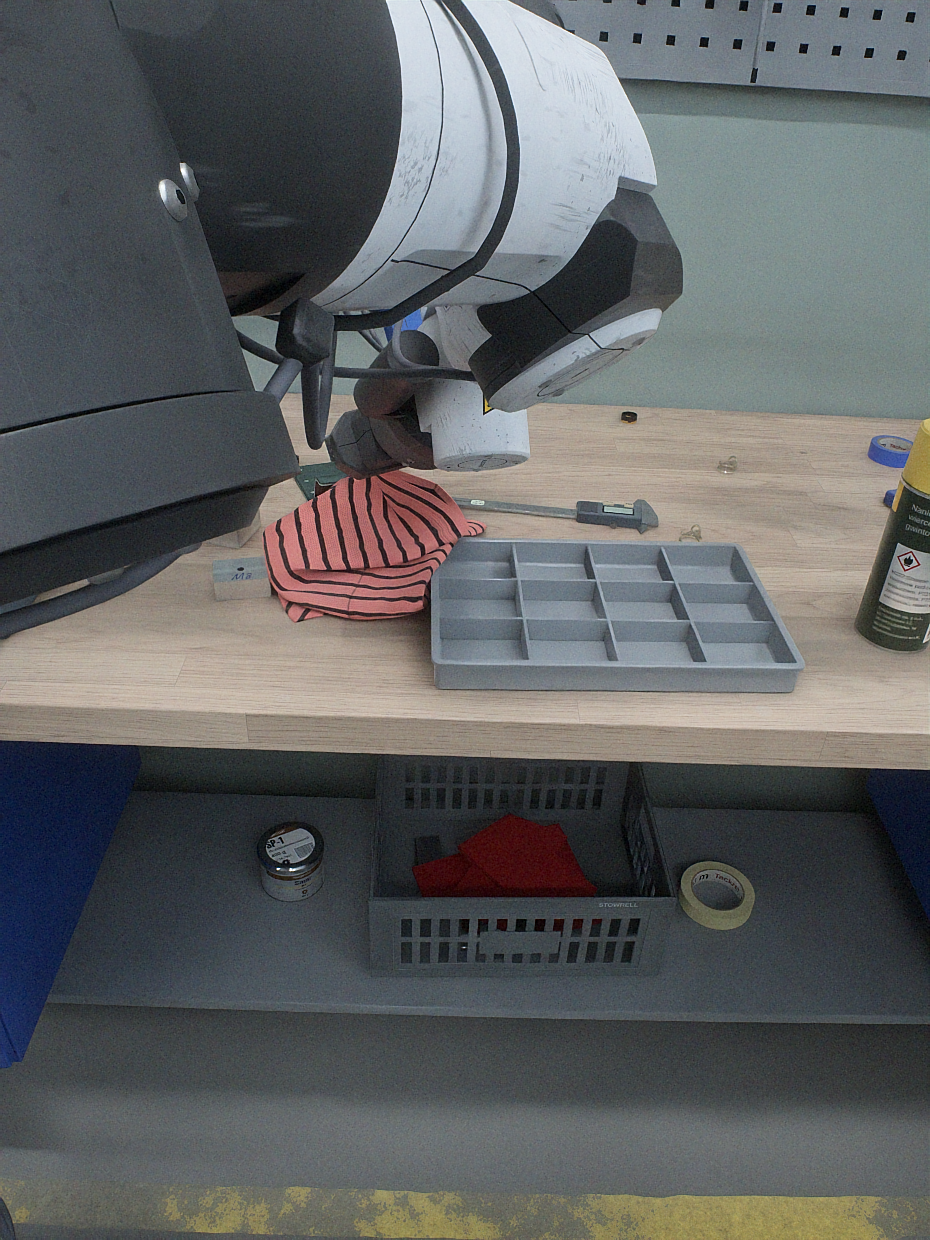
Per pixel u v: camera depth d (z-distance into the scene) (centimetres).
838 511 107.5
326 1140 133.3
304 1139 133.3
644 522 102.2
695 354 128.6
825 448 122.4
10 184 11.5
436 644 77.8
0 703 74.1
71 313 11.9
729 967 136.5
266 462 14.0
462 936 128.1
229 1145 132.0
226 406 13.4
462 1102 138.8
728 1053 146.8
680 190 117.0
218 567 88.3
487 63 21.7
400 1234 123.4
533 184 25.5
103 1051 142.8
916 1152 134.6
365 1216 125.0
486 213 24.2
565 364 35.5
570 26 105.1
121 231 12.6
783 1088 142.3
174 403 12.5
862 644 85.6
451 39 21.2
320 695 76.5
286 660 80.2
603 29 105.2
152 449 12.2
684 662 77.2
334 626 84.6
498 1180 129.7
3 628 18.3
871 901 147.4
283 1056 143.6
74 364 11.8
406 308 25.0
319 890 145.2
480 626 82.3
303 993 130.3
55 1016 147.2
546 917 126.2
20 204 11.5
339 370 37.7
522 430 62.5
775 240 120.2
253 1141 132.7
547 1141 134.4
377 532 90.4
